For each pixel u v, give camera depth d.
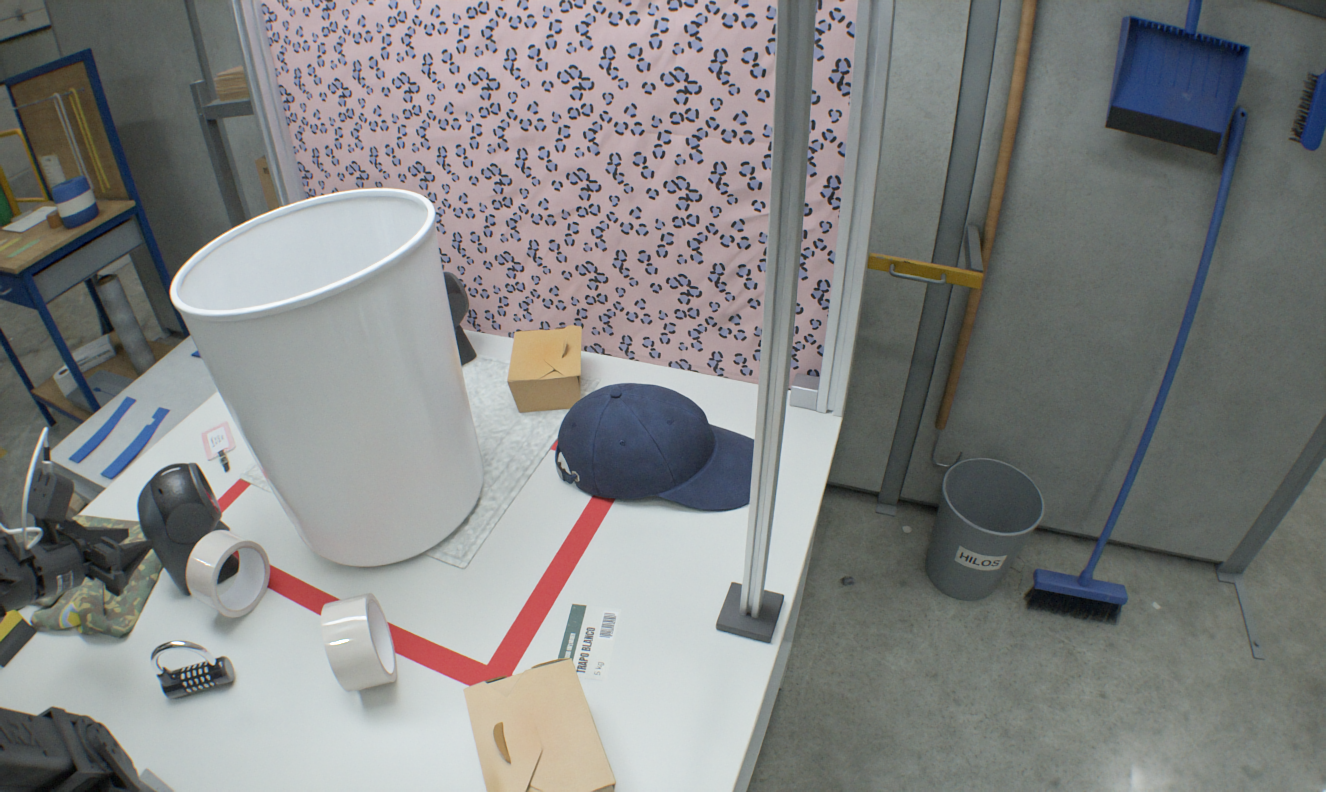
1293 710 1.238
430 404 0.674
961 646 1.536
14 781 0.314
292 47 0.916
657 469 0.794
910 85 1.218
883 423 1.745
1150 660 1.433
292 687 0.615
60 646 0.618
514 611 0.705
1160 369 1.356
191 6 1.638
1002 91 1.155
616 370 1.056
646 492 0.810
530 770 0.499
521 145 0.906
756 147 0.799
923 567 1.742
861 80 0.668
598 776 0.498
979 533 1.468
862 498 1.956
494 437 0.929
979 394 1.588
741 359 1.004
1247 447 1.364
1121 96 1.015
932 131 1.259
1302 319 1.135
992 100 1.173
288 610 0.693
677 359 1.046
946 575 1.625
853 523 1.880
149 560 0.729
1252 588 1.559
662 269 0.956
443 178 0.984
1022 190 1.259
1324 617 1.435
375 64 0.893
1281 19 0.839
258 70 0.921
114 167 1.818
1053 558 1.731
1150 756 1.231
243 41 0.894
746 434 0.930
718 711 0.609
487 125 0.902
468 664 0.650
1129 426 1.473
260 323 0.512
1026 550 1.762
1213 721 1.266
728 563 0.754
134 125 2.042
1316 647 1.365
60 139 1.846
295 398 0.567
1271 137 0.969
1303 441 1.285
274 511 0.818
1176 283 1.228
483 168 0.950
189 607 0.686
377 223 0.746
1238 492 1.443
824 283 0.881
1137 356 1.363
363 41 0.873
